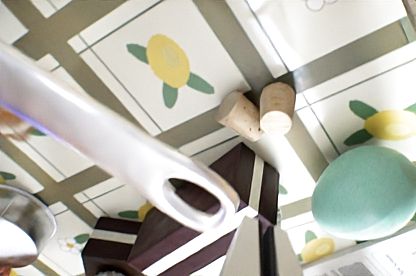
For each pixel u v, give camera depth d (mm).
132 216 354
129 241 340
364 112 267
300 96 265
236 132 265
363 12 228
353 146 284
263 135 287
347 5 226
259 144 292
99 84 277
